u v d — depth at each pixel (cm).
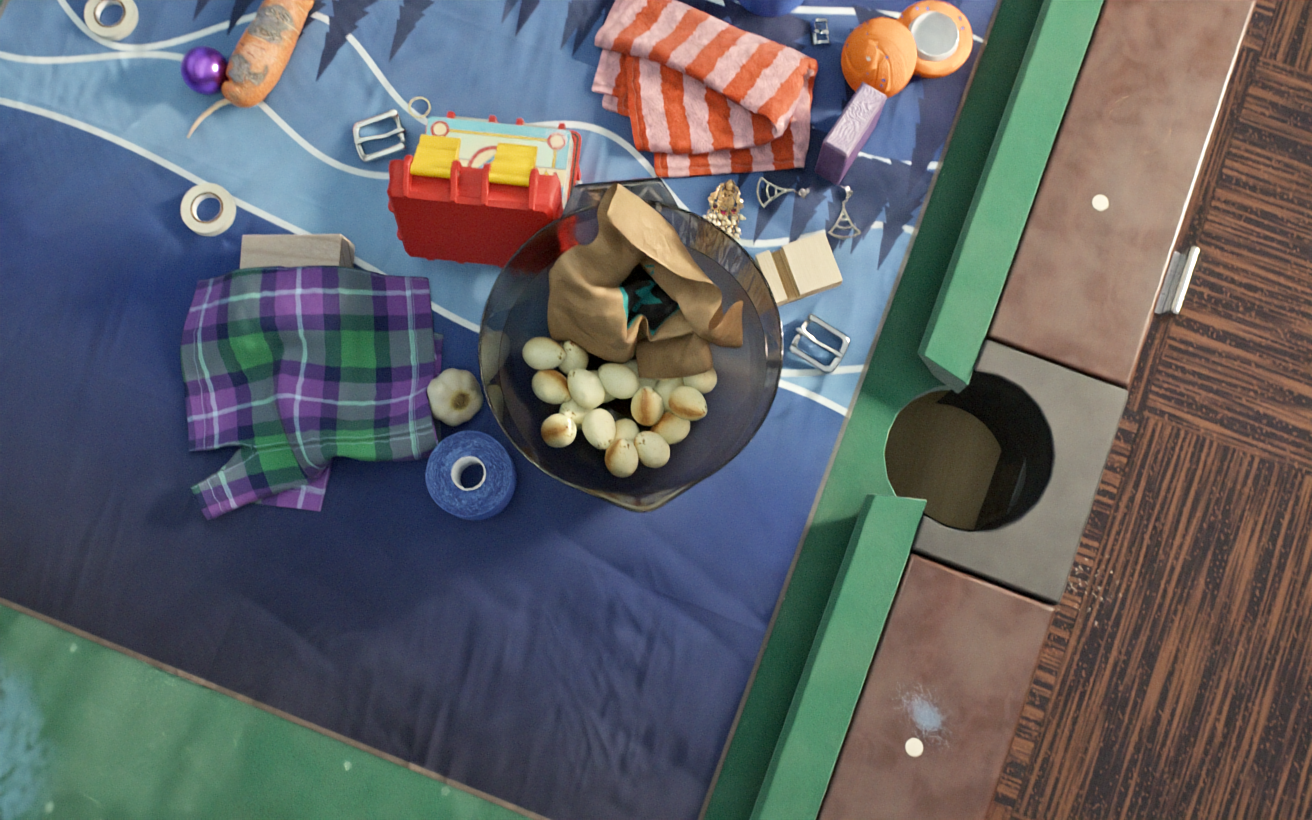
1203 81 112.9
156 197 116.2
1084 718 182.0
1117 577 185.3
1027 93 112.9
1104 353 108.8
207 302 112.8
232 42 118.7
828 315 113.8
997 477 123.6
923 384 112.8
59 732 108.3
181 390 113.1
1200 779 180.4
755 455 111.7
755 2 116.6
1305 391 189.8
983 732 103.5
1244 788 180.2
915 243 115.1
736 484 111.3
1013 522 106.3
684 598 109.7
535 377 108.8
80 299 114.6
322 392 110.4
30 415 112.8
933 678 104.3
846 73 114.9
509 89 117.7
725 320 103.4
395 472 111.7
